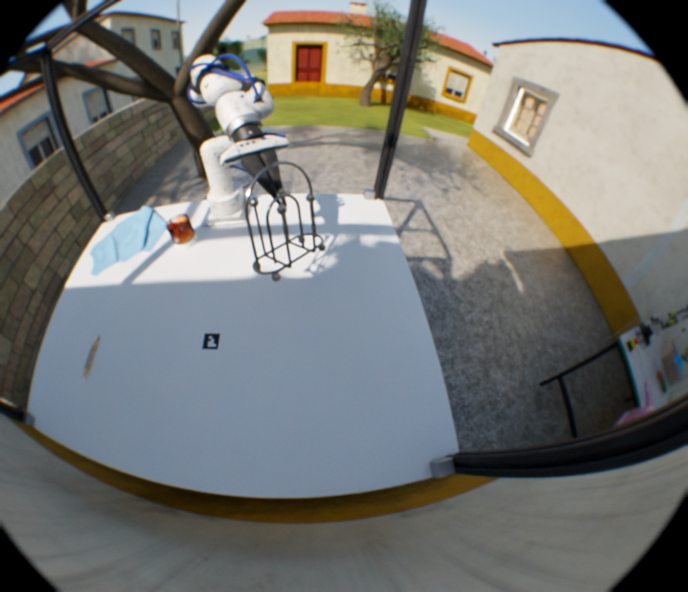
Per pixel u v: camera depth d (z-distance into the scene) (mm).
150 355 486
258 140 388
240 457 393
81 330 483
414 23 340
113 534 207
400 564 290
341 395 488
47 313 1256
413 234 2179
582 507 185
